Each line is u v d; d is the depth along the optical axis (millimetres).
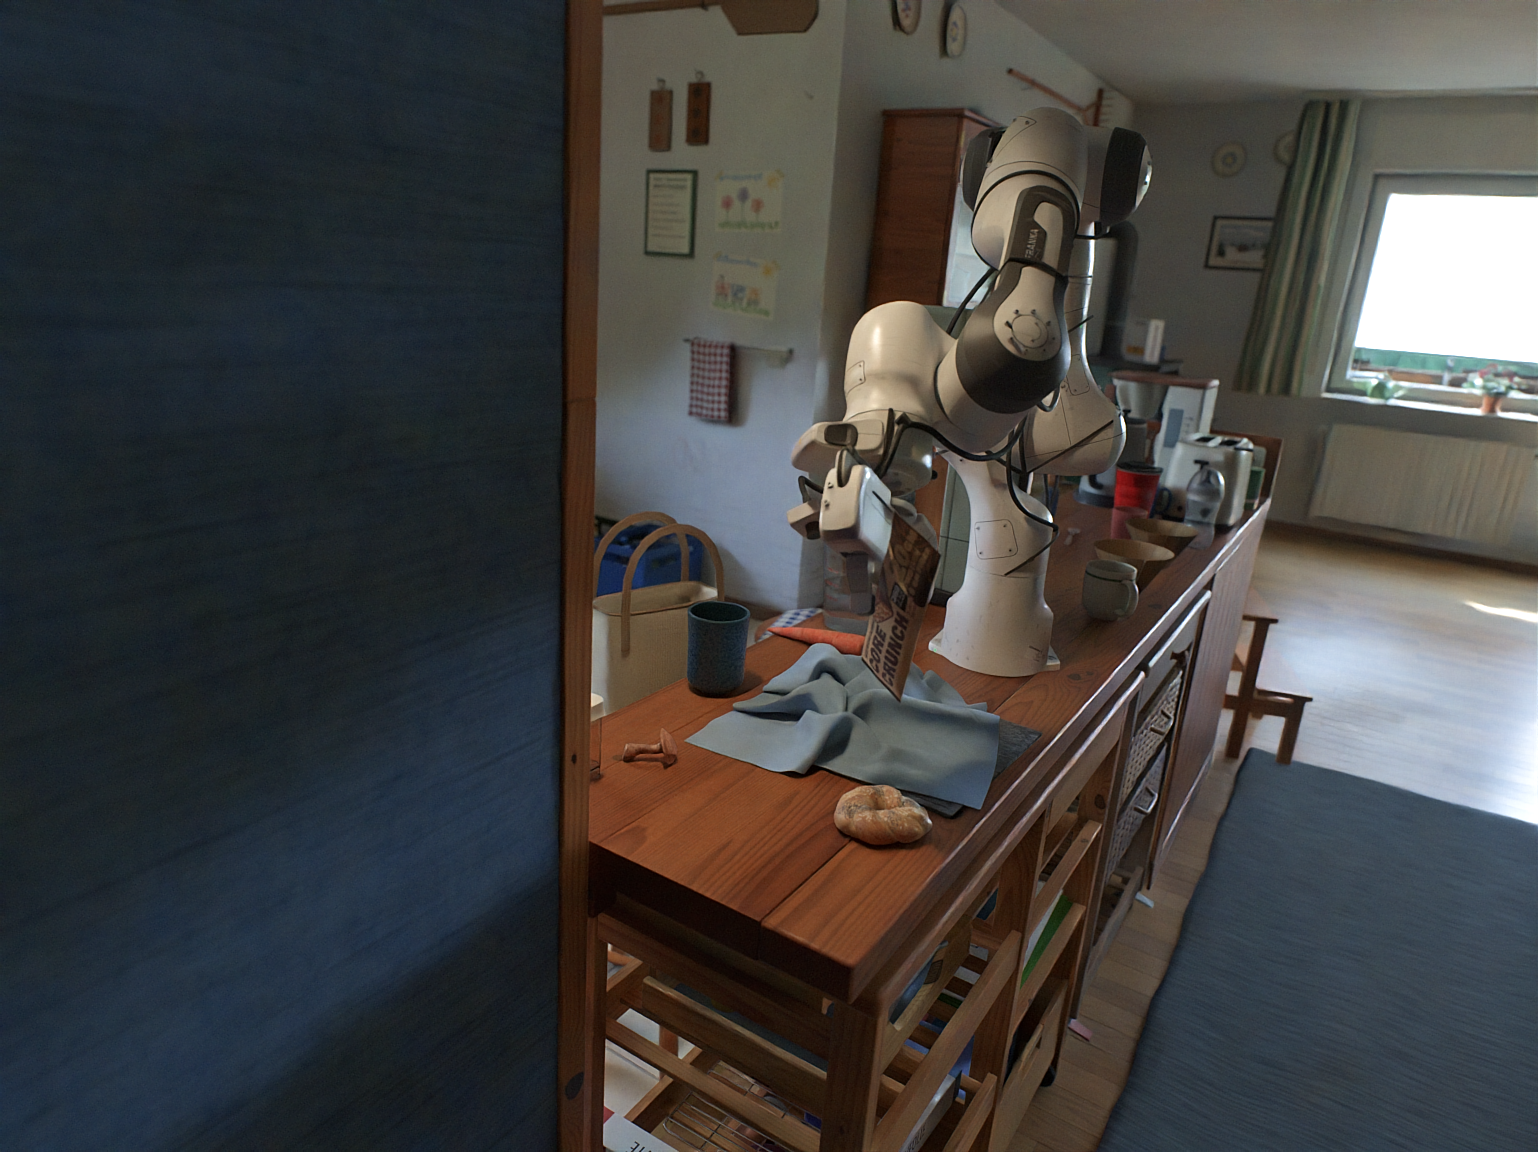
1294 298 5773
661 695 1236
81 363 484
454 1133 845
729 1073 1753
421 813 734
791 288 3635
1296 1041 1919
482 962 827
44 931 527
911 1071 1088
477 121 645
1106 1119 1713
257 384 560
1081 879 1666
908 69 3741
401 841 724
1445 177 5609
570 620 821
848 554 872
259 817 621
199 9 494
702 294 3855
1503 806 2923
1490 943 2265
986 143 1156
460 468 695
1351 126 5473
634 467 4231
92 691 521
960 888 980
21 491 475
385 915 726
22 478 474
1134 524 2022
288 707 622
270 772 621
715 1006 1149
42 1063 541
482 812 789
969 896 981
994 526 1338
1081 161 1045
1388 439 5780
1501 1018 2024
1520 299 5510
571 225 728
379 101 585
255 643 593
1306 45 4568
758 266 3691
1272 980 2087
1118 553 1841
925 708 1154
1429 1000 2061
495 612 754
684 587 1715
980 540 1359
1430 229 5661
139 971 577
